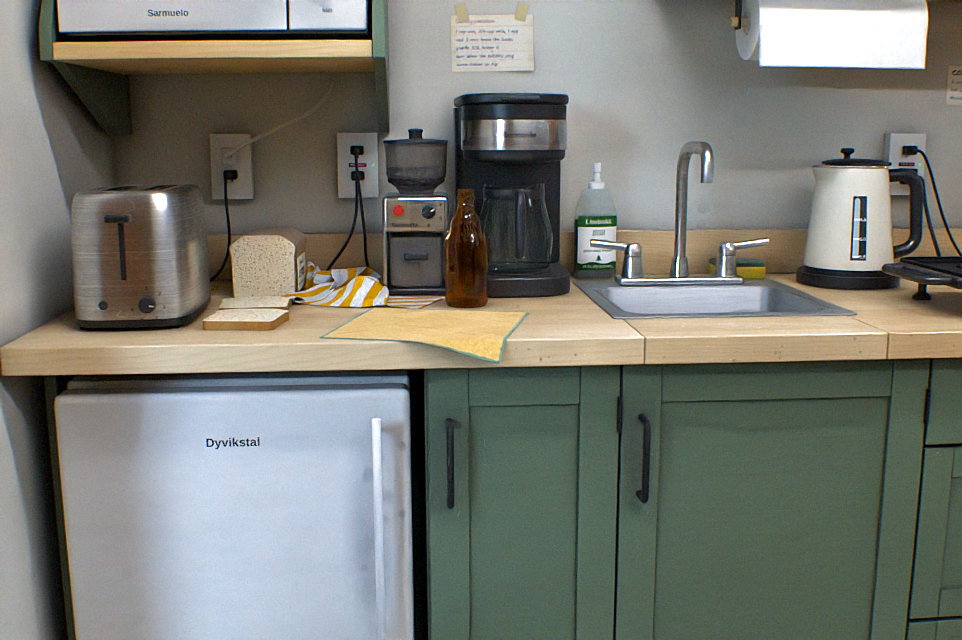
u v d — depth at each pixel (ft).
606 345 4.454
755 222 6.480
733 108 6.339
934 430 4.728
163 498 4.555
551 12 6.156
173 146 6.139
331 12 4.776
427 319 4.863
